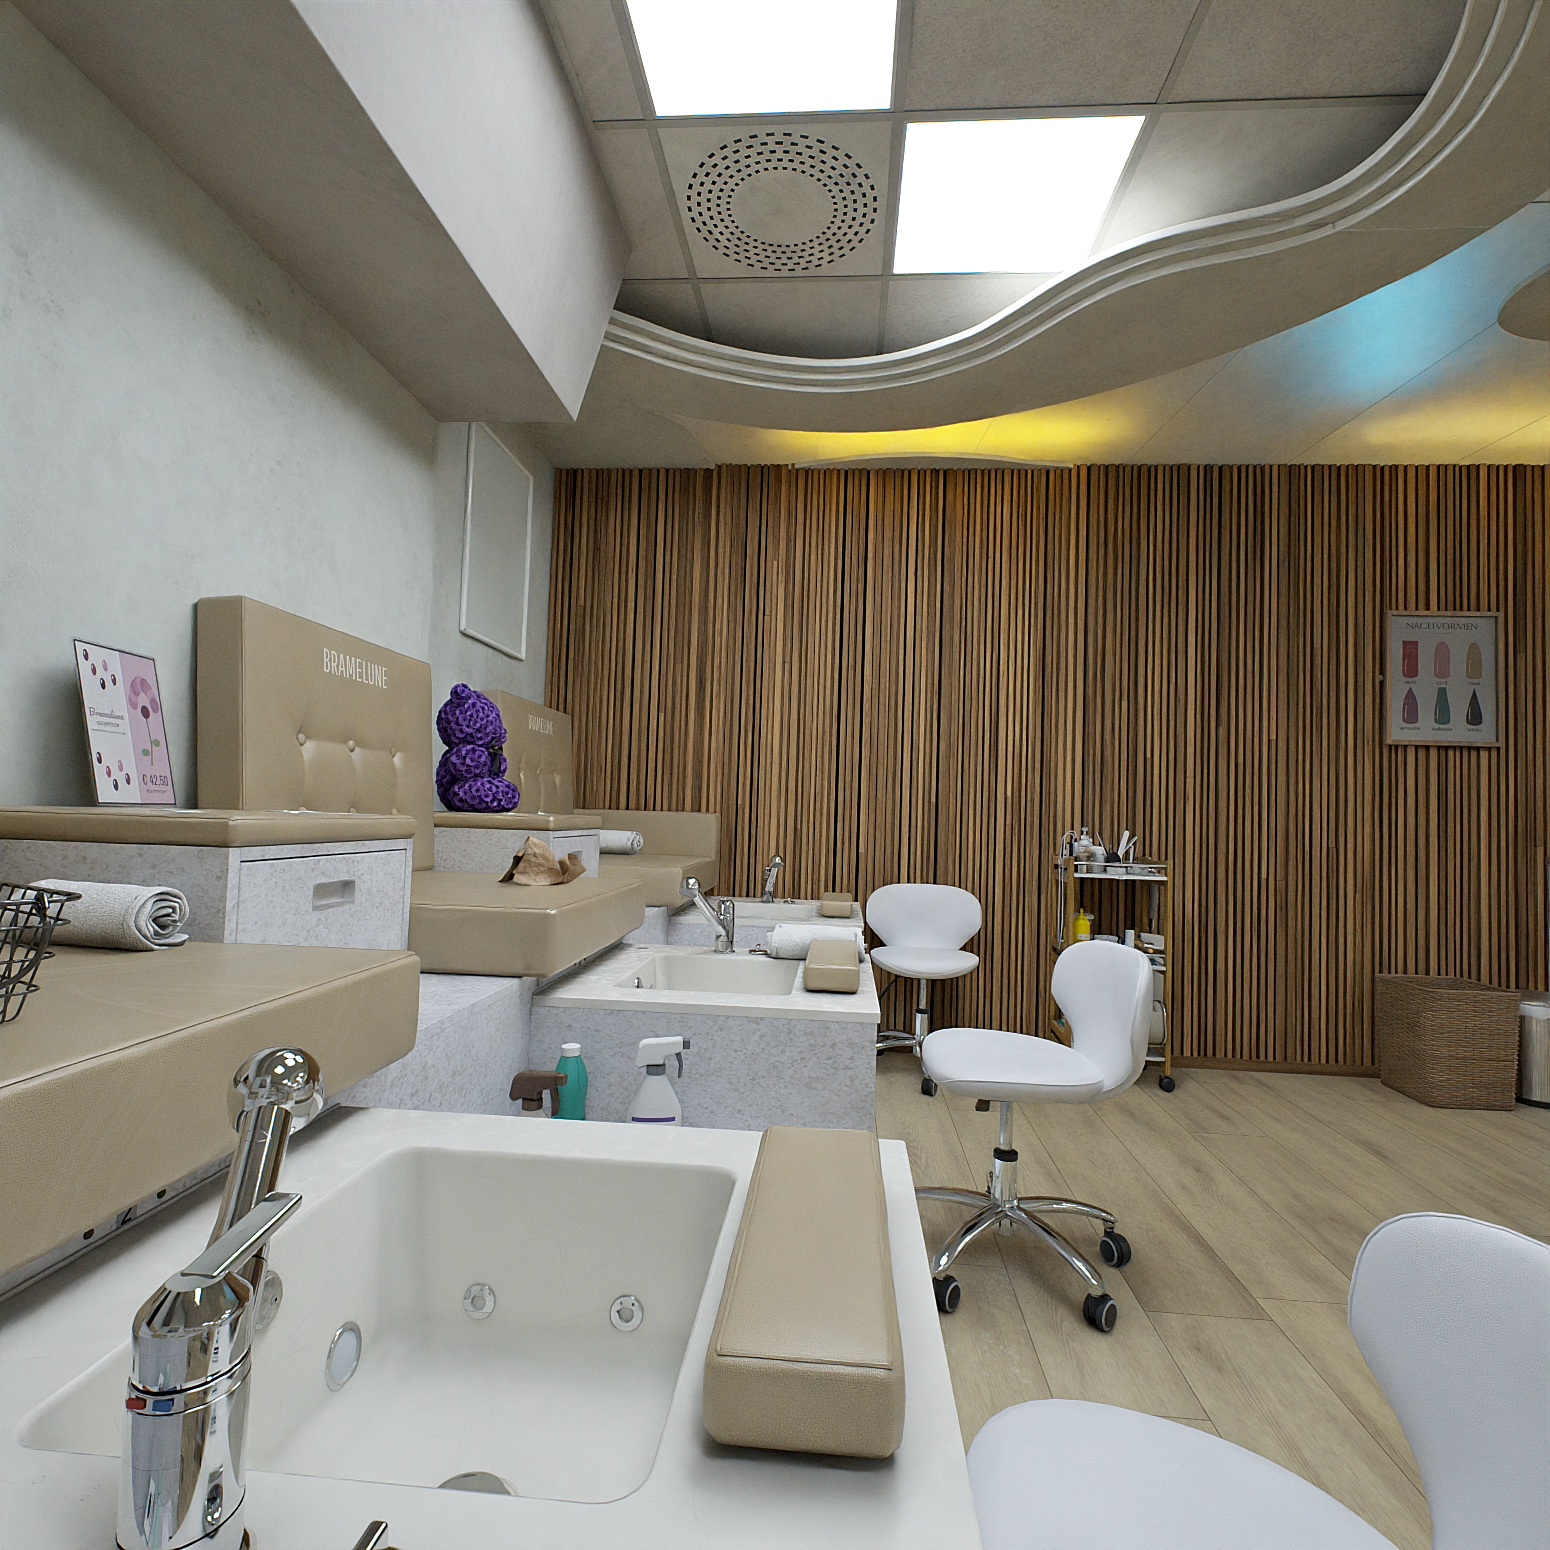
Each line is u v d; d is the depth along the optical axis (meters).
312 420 1.929
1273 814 3.397
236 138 1.457
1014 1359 1.509
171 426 1.531
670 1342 0.817
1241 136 2.018
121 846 1.089
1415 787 3.378
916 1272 0.657
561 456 3.571
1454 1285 0.671
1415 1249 0.709
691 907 3.099
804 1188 0.668
